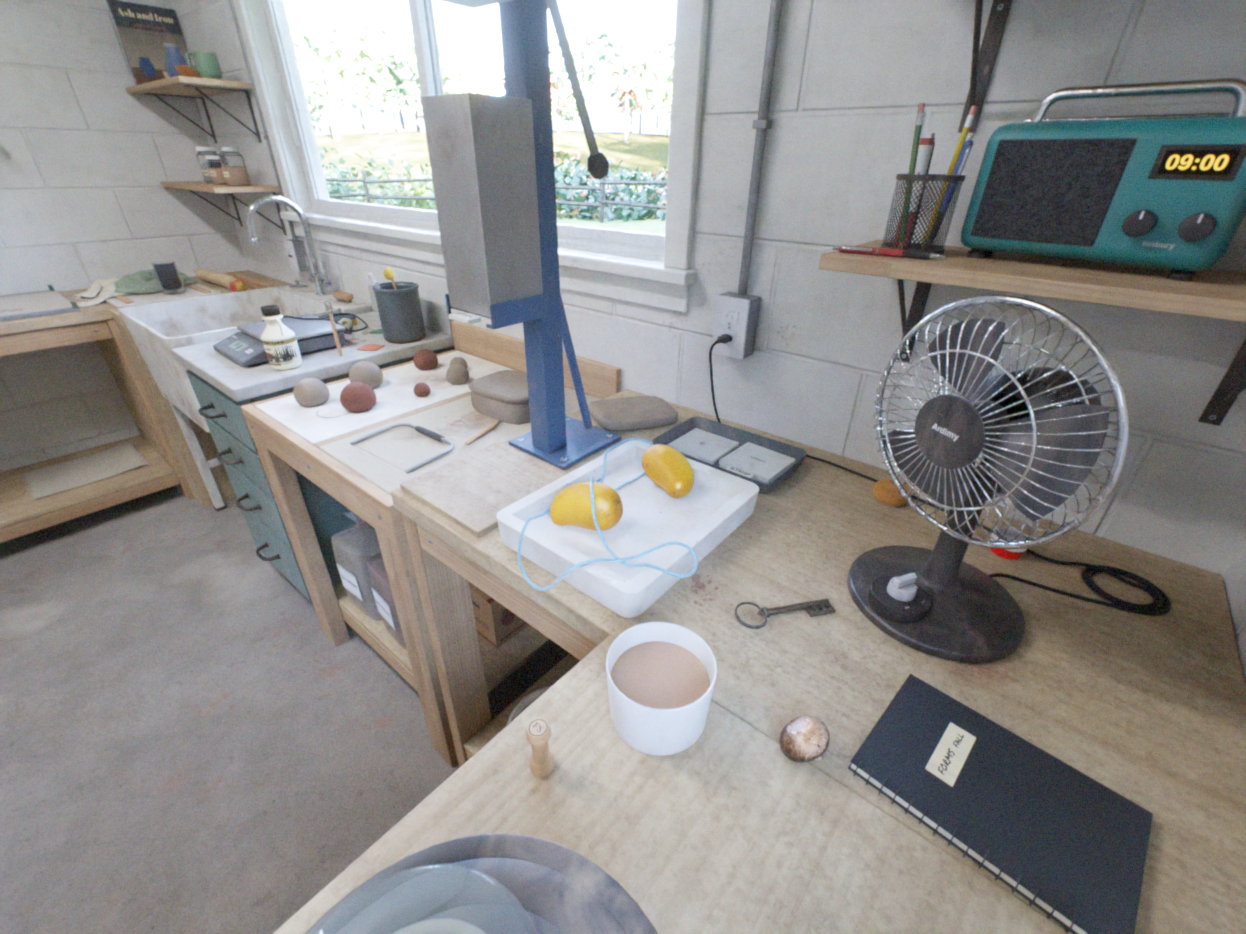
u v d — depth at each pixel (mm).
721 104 986
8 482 2236
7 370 2230
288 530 1539
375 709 1522
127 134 2276
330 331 1608
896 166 852
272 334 1427
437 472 983
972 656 631
